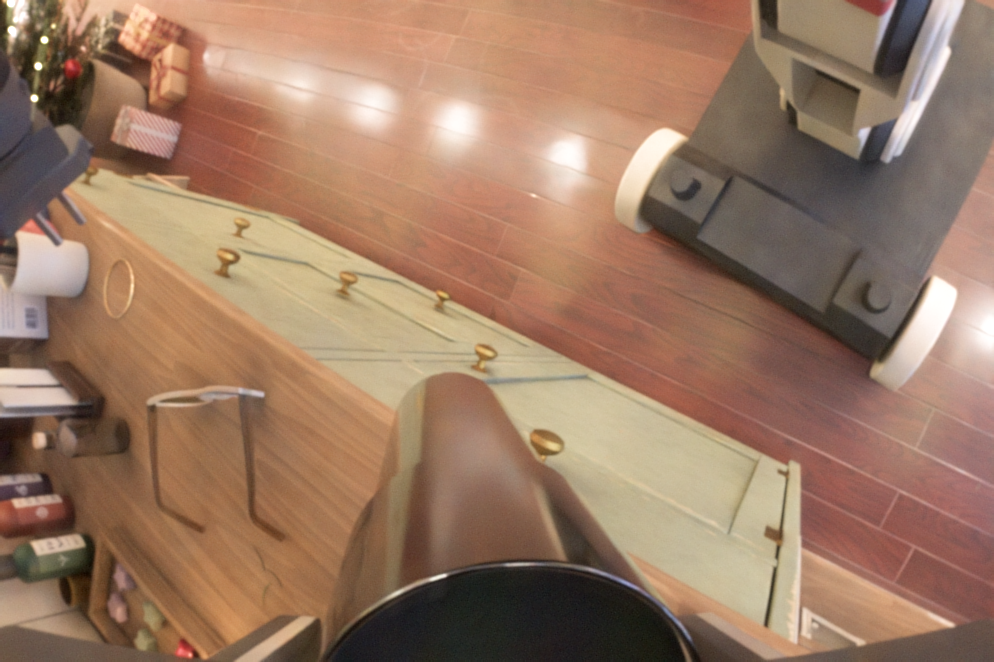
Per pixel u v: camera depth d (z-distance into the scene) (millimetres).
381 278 1262
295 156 1699
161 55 1982
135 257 602
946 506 922
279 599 475
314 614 456
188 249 775
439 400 201
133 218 822
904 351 824
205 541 524
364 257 1551
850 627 900
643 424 897
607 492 522
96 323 638
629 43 1253
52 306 702
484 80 1417
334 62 1656
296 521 469
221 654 73
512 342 1151
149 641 545
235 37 1895
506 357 944
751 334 1113
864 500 993
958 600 892
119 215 801
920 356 810
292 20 1761
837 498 1017
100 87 1911
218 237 946
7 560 534
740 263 950
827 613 921
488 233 1388
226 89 1889
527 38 1370
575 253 1288
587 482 528
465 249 1413
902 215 850
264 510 486
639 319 1217
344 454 448
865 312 837
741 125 977
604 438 729
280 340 501
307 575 461
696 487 671
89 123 1915
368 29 1605
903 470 965
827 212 907
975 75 792
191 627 507
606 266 1255
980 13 784
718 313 1144
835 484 1021
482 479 104
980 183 920
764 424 1091
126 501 592
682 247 1183
